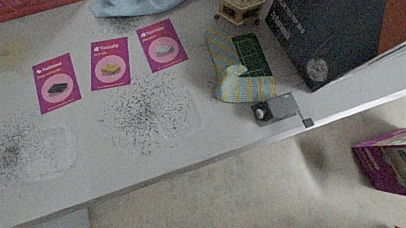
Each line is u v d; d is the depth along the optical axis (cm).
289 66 40.8
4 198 34.2
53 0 45.4
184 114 38.0
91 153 36.2
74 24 46.0
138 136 37.0
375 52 24.3
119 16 46.3
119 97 39.7
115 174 34.9
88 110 39.0
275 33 42.6
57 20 46.5
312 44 33.7
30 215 33.2
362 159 120.2
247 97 38.1
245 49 42.0
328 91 38.8
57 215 33.0
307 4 31.3
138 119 38.0
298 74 40.1
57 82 41.1
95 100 39.6
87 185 34.5
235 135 36.5
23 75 42.0
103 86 40.5
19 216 33.2
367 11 23.2
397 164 99.1
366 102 37.8
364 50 25.5
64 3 47.1
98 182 34.6
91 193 34.0
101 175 34.9
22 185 34.8
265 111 34.5
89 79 41.2
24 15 46.7
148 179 34.4
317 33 31.7
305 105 38.0
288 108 32.9
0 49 44.3
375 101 37.7
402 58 40.6
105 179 34.7
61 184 34.6
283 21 38.5
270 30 43.8
